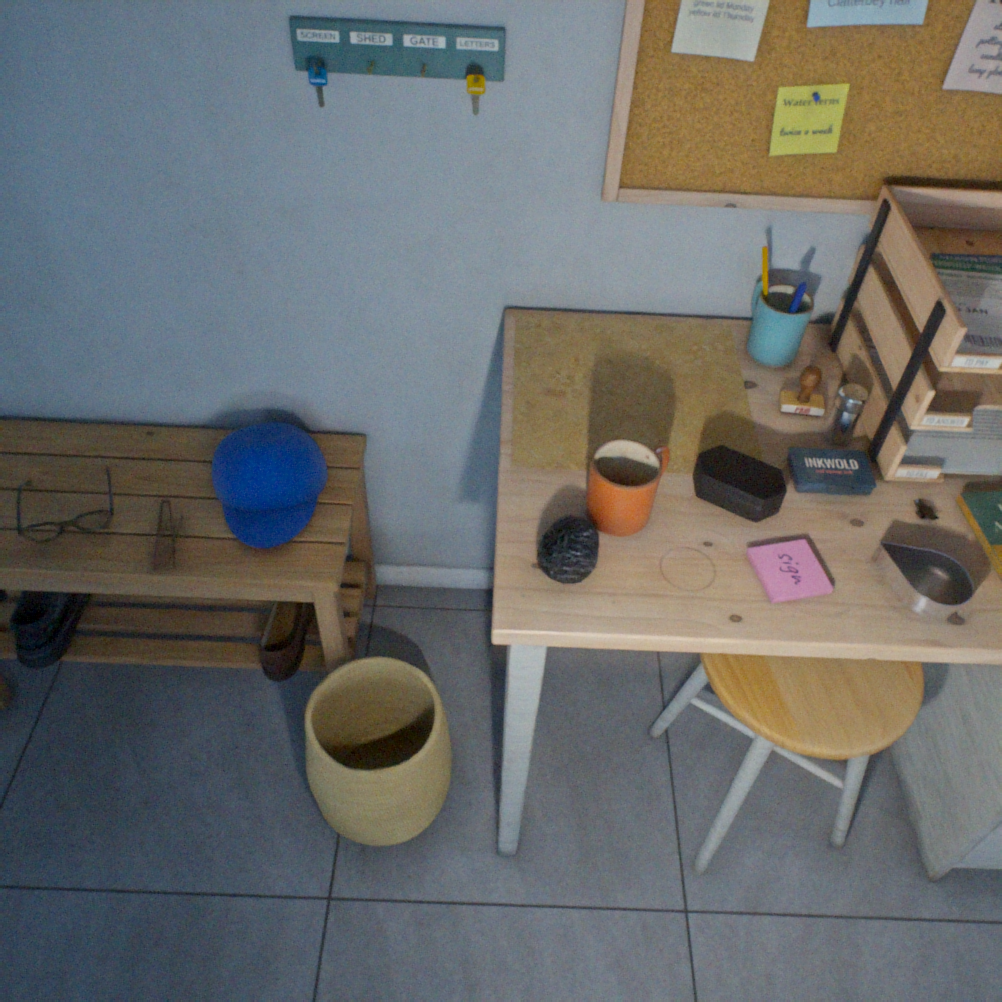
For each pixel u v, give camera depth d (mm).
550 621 1007
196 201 1307
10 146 1252
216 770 1644
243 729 1702
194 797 1608
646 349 1354
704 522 1120
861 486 1148
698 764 1693
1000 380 1177
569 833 1592
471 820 1601
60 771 1630
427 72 1154
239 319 1458
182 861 1530
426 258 1369
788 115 1186
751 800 1649
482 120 1212
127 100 1201
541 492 1143
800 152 1220
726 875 1554
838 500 1156
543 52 1146
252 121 1219
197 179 1282
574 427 1227
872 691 1292
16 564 1388
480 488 1738
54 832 1554
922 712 1607
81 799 1596
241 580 1388
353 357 1511
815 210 1280
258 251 1366
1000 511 1133
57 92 1196
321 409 1597
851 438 1224
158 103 1204
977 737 1425
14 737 1671
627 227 1324
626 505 1045
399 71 1154
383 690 1587
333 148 1245
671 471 1177
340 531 1462
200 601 1741
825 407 1282
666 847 1583
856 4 1085
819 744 1233
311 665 1649
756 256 1355
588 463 1181
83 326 1475
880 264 1304
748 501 1105
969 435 1230
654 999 1416
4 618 1690
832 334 1370
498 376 1534
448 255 1364
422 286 1406
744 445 1217
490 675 1806
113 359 1524
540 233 1334
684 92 1168
